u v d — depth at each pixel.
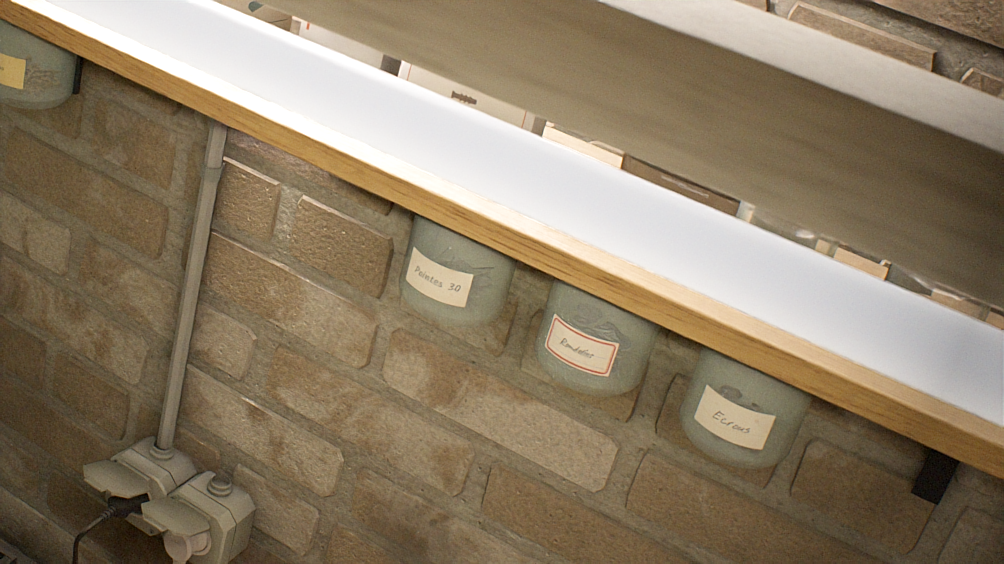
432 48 0.419
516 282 1.039
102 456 1.354
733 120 0.369
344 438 1.172
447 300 0.901
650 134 0.384
